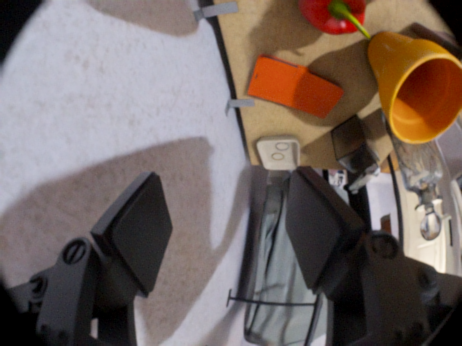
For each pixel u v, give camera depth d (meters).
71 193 0.060
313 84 0.234
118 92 0.086
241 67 0.249
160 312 0.126
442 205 0.689
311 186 0.052
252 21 0.171
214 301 0.303
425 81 0.100
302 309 0.452
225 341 0.430
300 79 0.231
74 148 0.061
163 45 0.116
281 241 0.553
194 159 0.209
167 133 0.150
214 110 0.260
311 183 0.053
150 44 0.101
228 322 0.458
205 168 0.244
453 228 0.429
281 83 0.249
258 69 0.233
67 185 0.057
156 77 0.120
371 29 0.118
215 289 0.309
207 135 0.242
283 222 0.582
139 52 0.093
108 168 0.088
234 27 0.184
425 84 0.103
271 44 0.201
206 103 0.228
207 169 0.251
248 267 0.858
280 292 0.474
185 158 0.187
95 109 0.071
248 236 0.738
